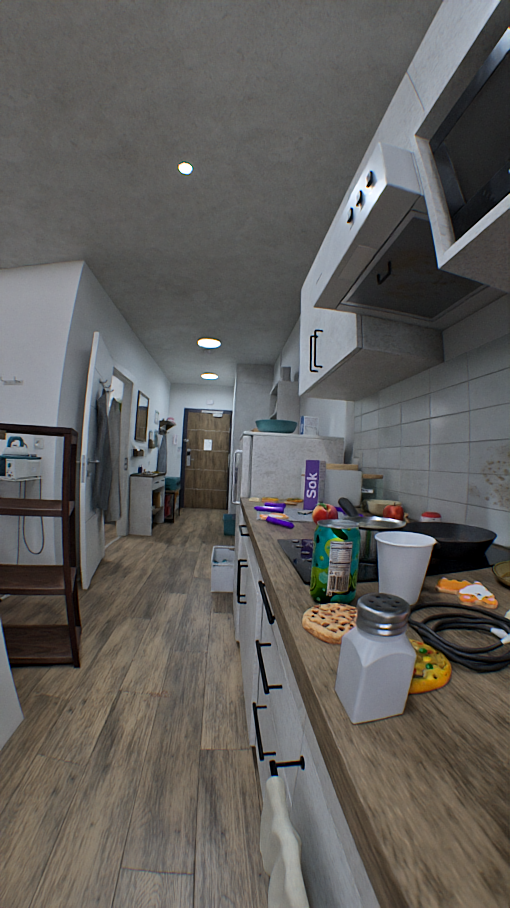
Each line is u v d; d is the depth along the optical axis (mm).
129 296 2876
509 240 302
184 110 986
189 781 731
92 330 2591
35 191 1343
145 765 771
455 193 348
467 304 749
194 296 2924
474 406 803
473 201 316
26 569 1408
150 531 4096
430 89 385
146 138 1130
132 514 4076
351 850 156
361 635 206
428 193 399
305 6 484
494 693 192
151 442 5079
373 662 188
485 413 758
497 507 696
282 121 1061
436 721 176
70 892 256
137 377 4202
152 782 701
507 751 127
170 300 3000
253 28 588
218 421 6806
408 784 123
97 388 2432
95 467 2512
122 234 1917
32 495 2095
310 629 331
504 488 678
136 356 4056
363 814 109
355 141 1134
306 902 125
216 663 1482
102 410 2413
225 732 992
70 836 418
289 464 1710
